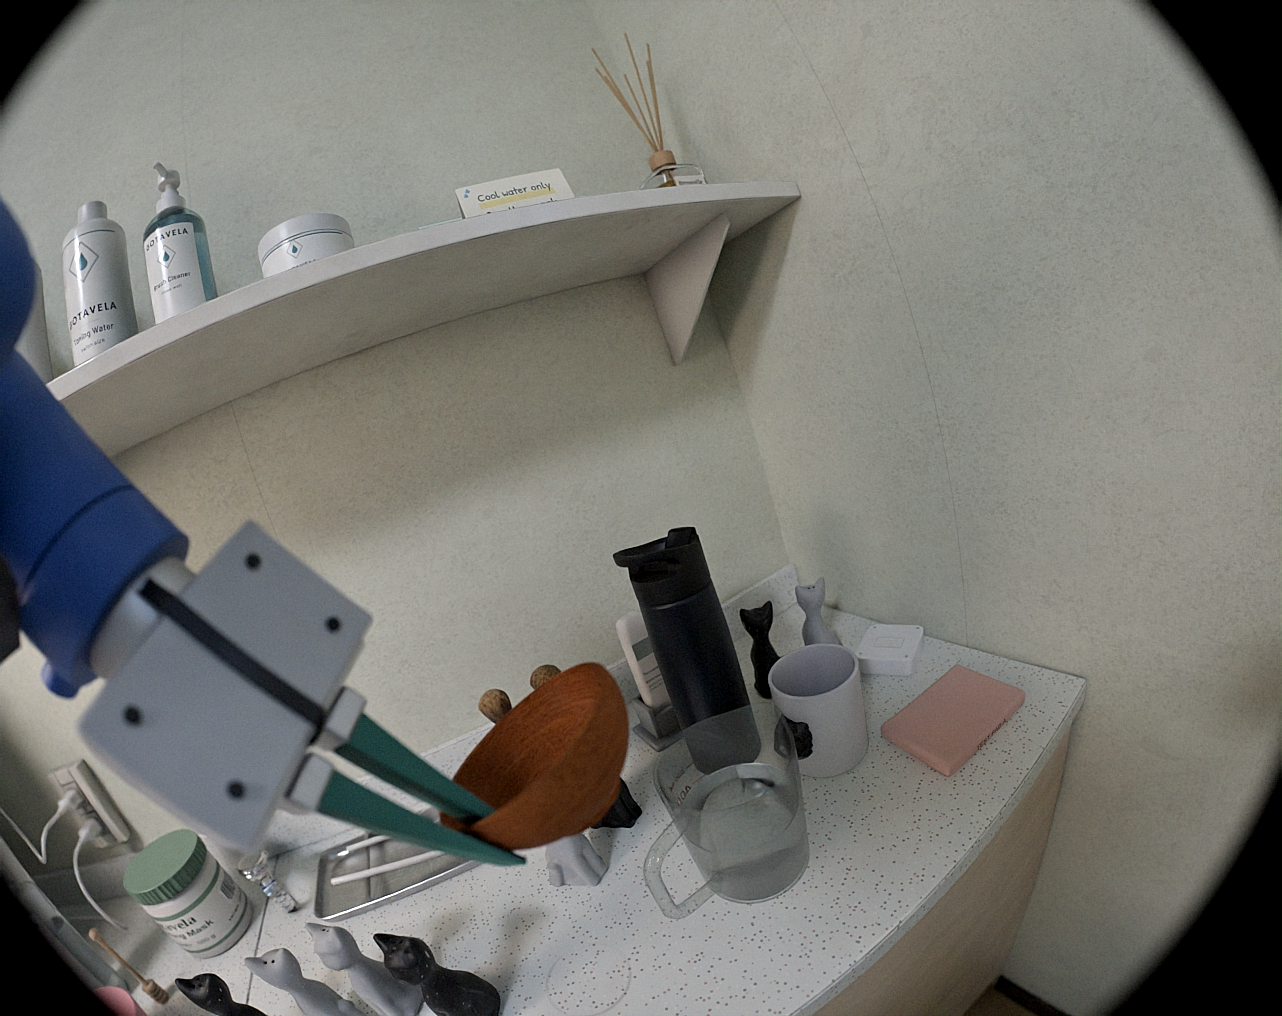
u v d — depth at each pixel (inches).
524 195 15.49
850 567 24.16
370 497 20.16
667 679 17.07
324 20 17.12
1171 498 9.17
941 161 12.23
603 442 24.18
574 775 7.44
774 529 28.37
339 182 18.72
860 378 19.50
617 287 24.20
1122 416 10.14
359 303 14.36
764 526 28.07
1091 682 12.81
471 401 21.73
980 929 13.00
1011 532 15.12
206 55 14.79
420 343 20.74
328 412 19.33
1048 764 12.91
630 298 24.49
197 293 12.15
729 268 23.97
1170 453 8.94
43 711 13.12
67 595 3.77
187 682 4.58
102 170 13.49
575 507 23.74
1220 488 7.58
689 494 26.08
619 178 24.04
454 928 12.77
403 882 15.21
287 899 13.44
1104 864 11.91
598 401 24.02
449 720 21.61
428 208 20.45
